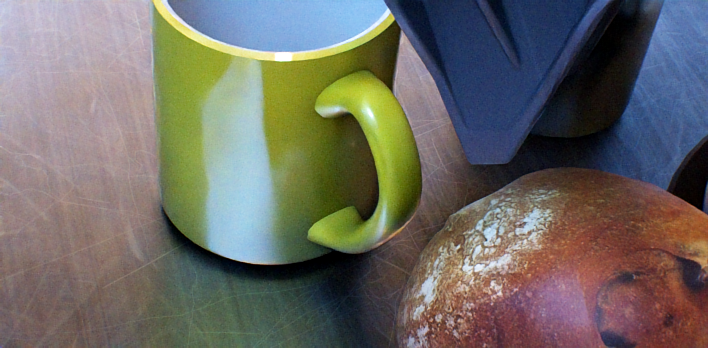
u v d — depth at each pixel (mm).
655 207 444
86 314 524
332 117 495
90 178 569
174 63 496
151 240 549
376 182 547
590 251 430
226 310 529
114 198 562
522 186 460
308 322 528
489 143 428
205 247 542
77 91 601
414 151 484
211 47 480
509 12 401
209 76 488
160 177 546
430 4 410
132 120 591
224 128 500
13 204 557
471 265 446
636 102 617
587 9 379
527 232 441
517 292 431
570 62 397
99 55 616
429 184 578
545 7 395
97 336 518
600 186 450
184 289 535
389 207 488
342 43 484
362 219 531
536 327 428
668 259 433
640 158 594
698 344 428
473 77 418
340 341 523
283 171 510
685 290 431
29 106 593
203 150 511
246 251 536
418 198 492
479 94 420
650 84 625
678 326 425
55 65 611
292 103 490
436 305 447
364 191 539
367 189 540
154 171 573
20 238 546
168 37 492
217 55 481
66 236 548
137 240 549
